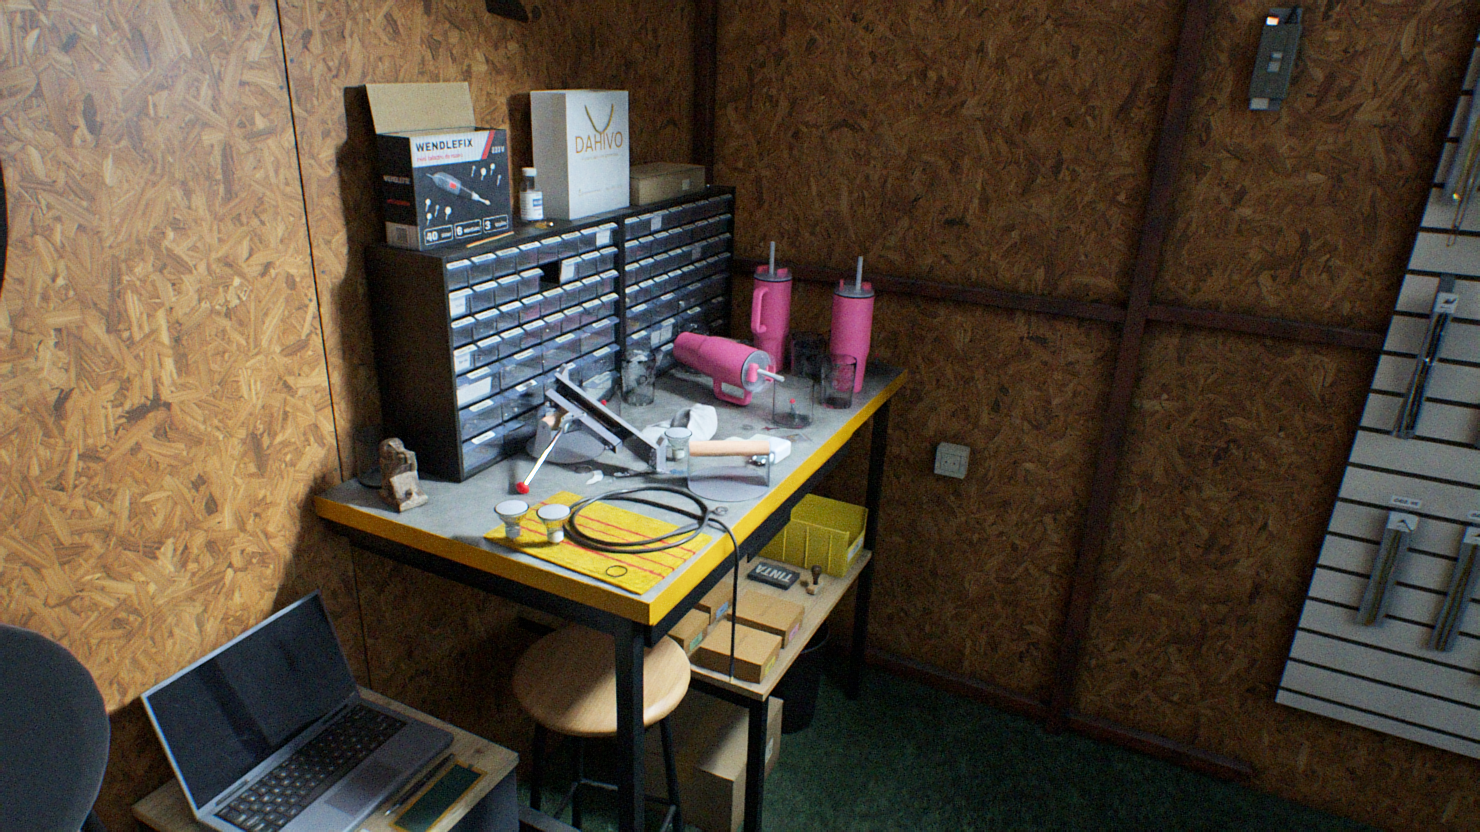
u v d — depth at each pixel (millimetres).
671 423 1776
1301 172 1811
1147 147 1919
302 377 1428
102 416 1170
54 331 1100
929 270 2211
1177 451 2083
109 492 1196
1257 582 2094
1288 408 1953
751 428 1798
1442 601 1900
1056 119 1980
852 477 2486
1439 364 1774
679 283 2136
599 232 1791
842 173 2233
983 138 2060
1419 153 1718
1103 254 2023
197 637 1353
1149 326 2026
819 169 2256
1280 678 2116
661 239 2013
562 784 2199
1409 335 1781
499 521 1427
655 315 2093
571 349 1816
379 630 1685
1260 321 1893
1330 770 2152
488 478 1567
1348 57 1721
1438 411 1799
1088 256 2038
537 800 1682
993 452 2282
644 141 2147
